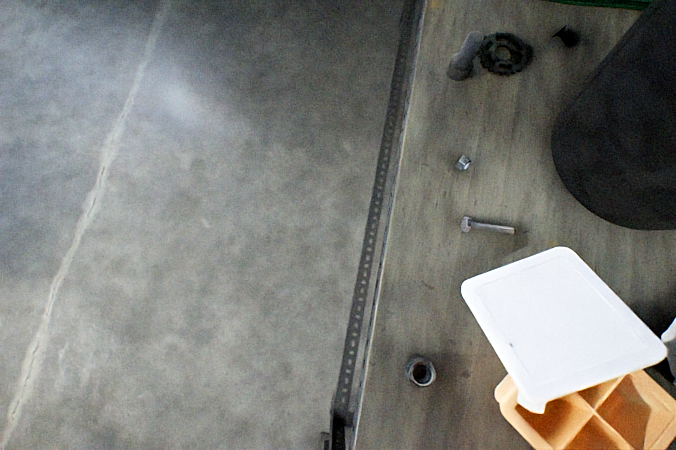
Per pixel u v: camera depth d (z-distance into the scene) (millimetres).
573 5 482
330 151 1253
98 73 1340
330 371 1081
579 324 328
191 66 1342
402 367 375
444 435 360
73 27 1391
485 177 425
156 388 1075
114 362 1094
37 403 1069
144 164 1250
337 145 1258
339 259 1162
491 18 478
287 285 1144
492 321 350
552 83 454
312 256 1165
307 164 1243
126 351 1102
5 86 1331
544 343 325
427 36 473
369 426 362
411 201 419
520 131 438
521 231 409
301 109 1294
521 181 423
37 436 1048
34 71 1345
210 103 1304
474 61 463
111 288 1148
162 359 1095
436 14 481
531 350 324
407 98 495
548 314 341
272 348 1099
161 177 1237
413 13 1185
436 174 426
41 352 1104
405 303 391
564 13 479
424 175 426
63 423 1055
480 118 443
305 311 1124
